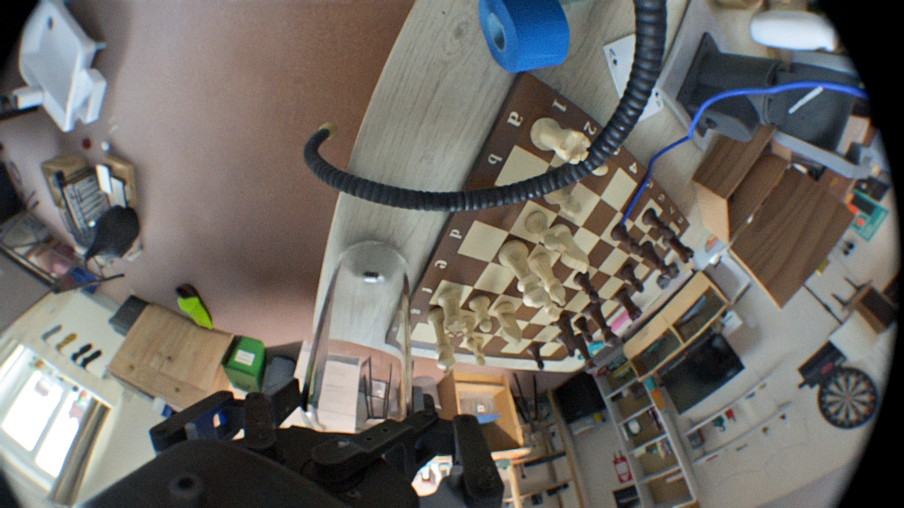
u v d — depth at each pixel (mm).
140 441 783
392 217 241
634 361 1871
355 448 68
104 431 621
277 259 1152
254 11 445
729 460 765
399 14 552
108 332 1011
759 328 925
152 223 888
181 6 324
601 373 2256
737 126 96
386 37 604
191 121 643
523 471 1901
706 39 88
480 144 199
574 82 159
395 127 186
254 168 844
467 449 79
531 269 270
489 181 209
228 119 688
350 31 574
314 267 1206
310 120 763
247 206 947
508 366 464
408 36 137
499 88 167
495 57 144
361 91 723
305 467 61
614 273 299
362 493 54
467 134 193
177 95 552
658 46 60
